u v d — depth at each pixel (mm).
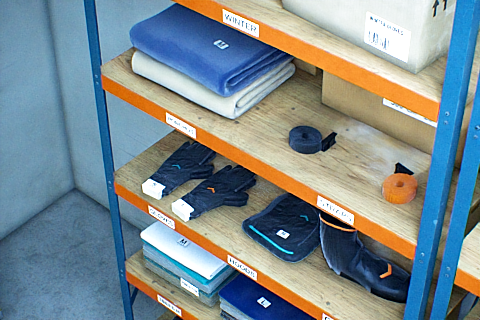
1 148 3561
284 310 2690
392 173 2163
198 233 2546
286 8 1979
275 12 1977
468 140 1733
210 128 2286
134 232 3822
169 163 2732
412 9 1727
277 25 1938
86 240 3784
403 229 2023
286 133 2273
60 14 3398
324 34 1913
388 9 1770
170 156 2756
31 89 3555
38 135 3700
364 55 1856
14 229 3824
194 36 2332
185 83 2327
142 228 3815
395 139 2258
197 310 2834
